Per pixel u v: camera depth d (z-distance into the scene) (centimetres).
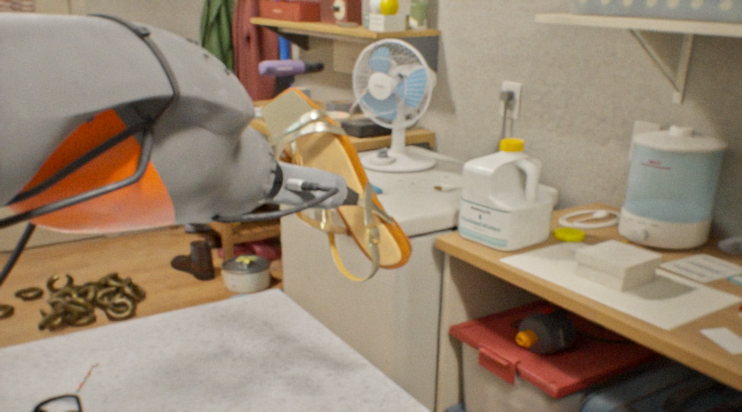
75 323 271.8
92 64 37.5
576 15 149.4
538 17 154.1
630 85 173.4
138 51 40.5
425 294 171.4
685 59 159.7
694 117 161.5
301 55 303.5
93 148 42.8
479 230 155.5
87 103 36.8
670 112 166.1
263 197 58.7
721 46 152.8
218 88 45.2
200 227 372.5
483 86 215.4
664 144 147.2
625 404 141.6
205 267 311.6
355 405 95.7
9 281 313.9
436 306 174.8
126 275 320.4
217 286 309.0
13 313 282.4
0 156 32.8
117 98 38.4
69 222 45.6
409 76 186.2
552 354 159.2
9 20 36.4
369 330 183.0
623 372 155.2
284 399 97.0
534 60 196.7
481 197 152.7
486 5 207.4
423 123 243.6
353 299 186.5
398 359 175.7
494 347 159.4
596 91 181.9
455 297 170.2
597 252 137.9
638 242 156.3
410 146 230.0
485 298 175.8
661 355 160.9
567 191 196.9
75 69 36.6
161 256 342.2
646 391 146.5
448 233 168.3
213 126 46.2
